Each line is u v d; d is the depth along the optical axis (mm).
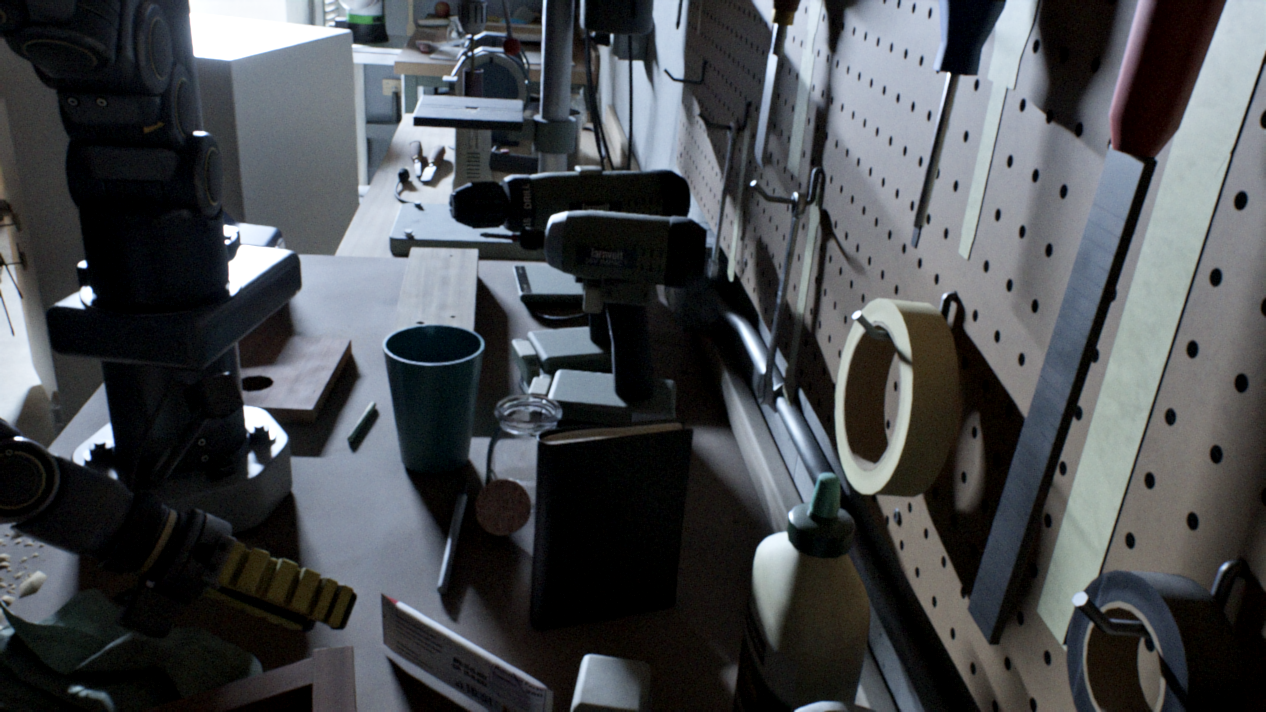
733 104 1056
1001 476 467
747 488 939
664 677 704
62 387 2468
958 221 518
